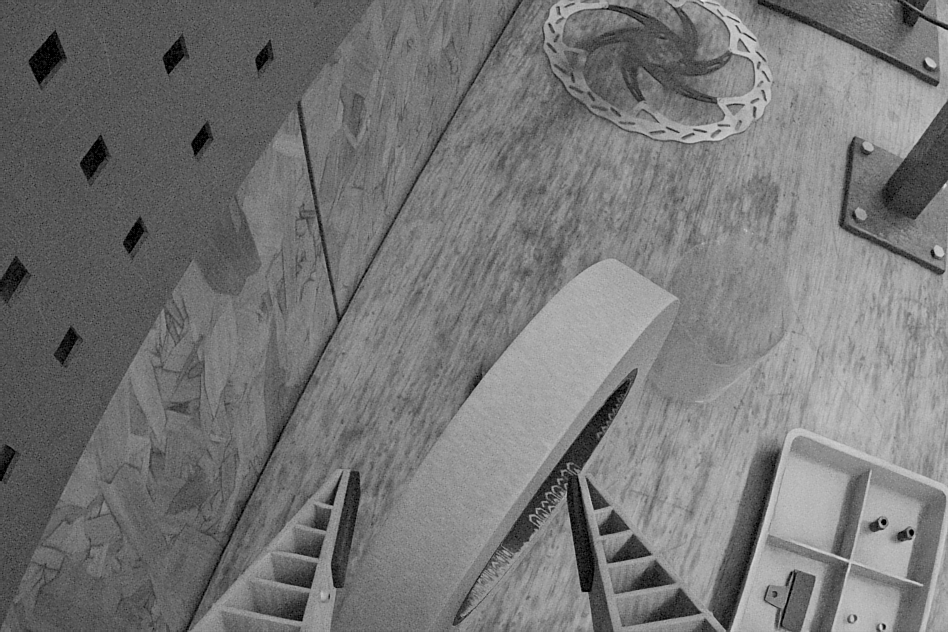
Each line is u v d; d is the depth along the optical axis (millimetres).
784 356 528
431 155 579
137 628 351
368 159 452
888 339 541
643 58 637
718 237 566
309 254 419
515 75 619
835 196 594
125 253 213
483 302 529
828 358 530
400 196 551
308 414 486
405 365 505
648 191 579
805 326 540
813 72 656
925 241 575
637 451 491
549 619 442
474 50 585
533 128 596
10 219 157
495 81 615
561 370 157
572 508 168
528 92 612
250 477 455
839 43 680
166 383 306
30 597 241
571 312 166
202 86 219
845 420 510
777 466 469
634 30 653
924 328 548
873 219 578
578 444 243
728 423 504
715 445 496
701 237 565
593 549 151
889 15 698
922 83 671
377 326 515
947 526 480
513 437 151
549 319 163
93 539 281
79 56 158
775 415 508
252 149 269
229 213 308
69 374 204
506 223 557
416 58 460
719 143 606
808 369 525
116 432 277
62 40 150
